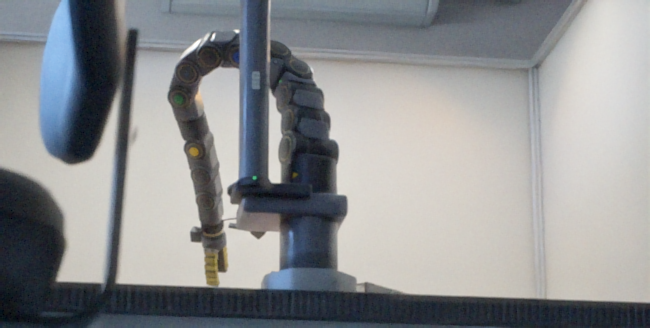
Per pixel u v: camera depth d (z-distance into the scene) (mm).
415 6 4493
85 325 1418
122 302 2462
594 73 3498
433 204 3854
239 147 2624
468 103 3927
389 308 2517
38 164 3752
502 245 3852
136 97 3822
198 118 2877
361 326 2543
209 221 2996
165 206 3767
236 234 3773
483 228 3856
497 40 4610
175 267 3736
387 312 2515
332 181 2645
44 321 1382
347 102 3888
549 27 4639
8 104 3778
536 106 3928
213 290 2485
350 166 3850
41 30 4456
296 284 2550
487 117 3925
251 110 2623
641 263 3157
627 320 2563
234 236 3772
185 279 3732
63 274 3698
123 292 2466
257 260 3765
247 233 3777
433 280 3809
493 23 4621
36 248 1271
